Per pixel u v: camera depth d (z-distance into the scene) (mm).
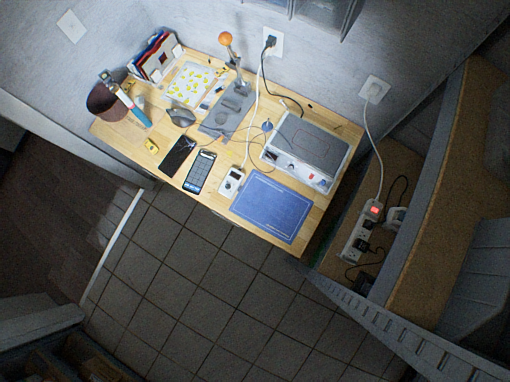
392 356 1501
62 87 731
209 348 1542
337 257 786
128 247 1683
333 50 655
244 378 1495
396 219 723
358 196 824
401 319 258
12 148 1737
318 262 823
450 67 464
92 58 783
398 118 743
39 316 1198
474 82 375
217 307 1600
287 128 846
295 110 935
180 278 1640
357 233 766
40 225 1717
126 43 890
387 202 818
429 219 326
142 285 1630
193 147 899
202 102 946
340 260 784
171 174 882
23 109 612
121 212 1734
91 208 1742
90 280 1631
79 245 1685
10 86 540
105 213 1733
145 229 1708
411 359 201
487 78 378
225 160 899
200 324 1576
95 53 782
